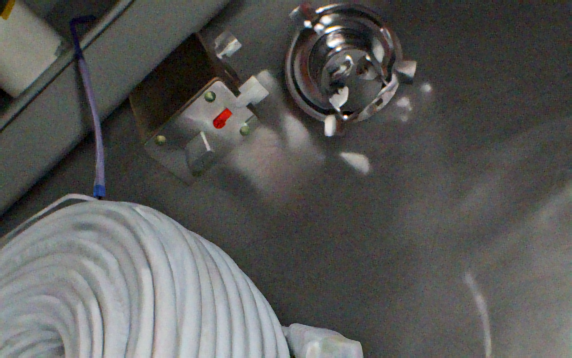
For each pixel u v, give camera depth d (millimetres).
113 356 194
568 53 229
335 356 211
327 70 240
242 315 210
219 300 206
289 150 292
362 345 222
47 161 408
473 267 211
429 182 238
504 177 221
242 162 308
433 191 235
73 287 227
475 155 232
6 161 399
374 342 220
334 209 259
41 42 408
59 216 256
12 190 413
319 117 269
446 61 262
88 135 413
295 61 262
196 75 305
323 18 255
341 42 245
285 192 281
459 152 237
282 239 268
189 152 304
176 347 185
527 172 216
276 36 342
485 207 219
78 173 396
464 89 250
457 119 245
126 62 383
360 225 248
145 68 389
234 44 337
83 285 223
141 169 357
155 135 302
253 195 292
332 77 232
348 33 255
